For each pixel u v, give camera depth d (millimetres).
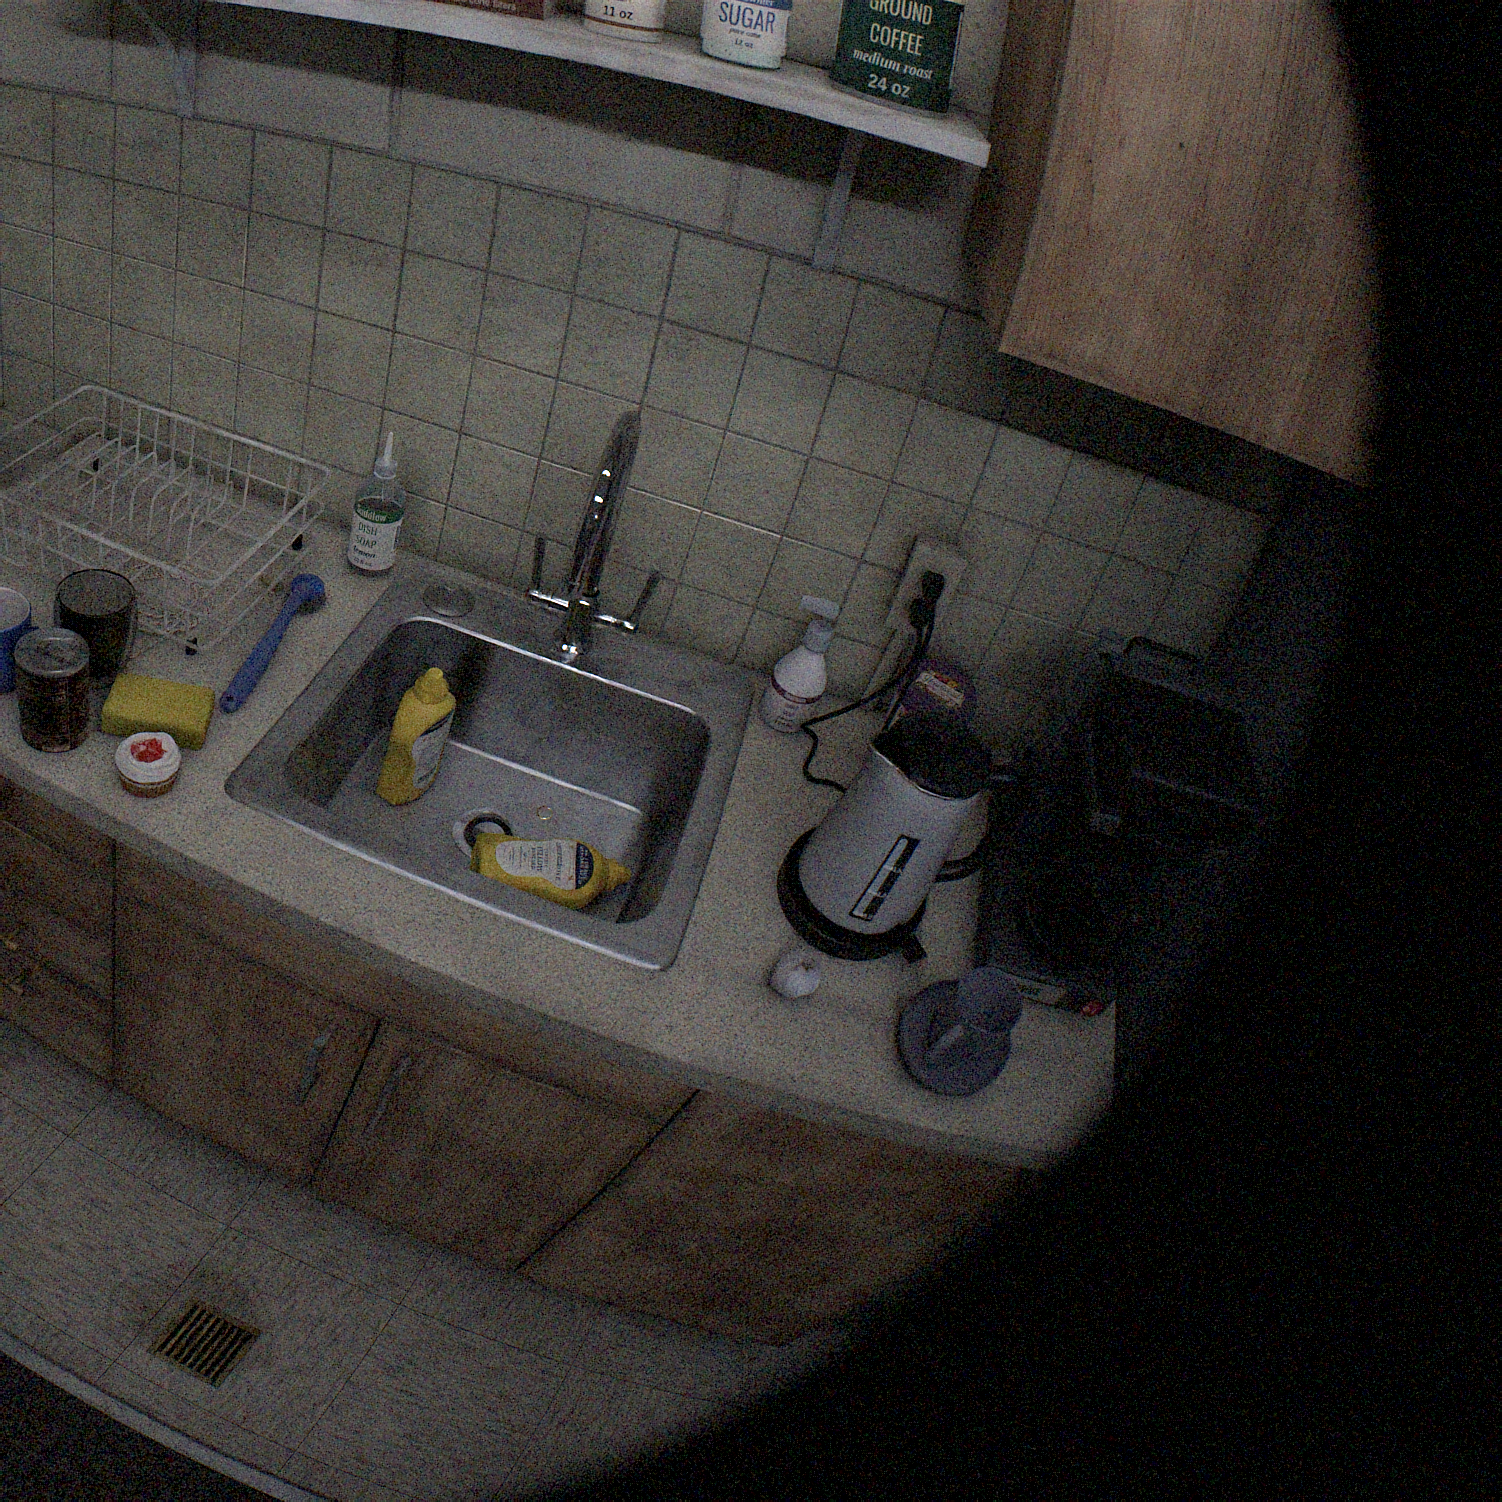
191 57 1369
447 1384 961
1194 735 589
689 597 1223
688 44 949
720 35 854
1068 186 607
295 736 1119
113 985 1236
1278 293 500
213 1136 1273
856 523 1067
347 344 1391
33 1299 1118
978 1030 595
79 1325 1080
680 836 962
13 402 1782
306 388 1449
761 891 879
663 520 1214
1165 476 808
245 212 1411
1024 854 786
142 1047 1262
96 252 1574
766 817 970
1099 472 863
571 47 893
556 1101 868
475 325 1280
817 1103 644
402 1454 853
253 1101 1170
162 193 1474
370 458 1428
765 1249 771
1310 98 439
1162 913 665
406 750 1188
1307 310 482
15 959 1354
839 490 1070
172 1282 1158
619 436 1012
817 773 1019
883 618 1073
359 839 985
